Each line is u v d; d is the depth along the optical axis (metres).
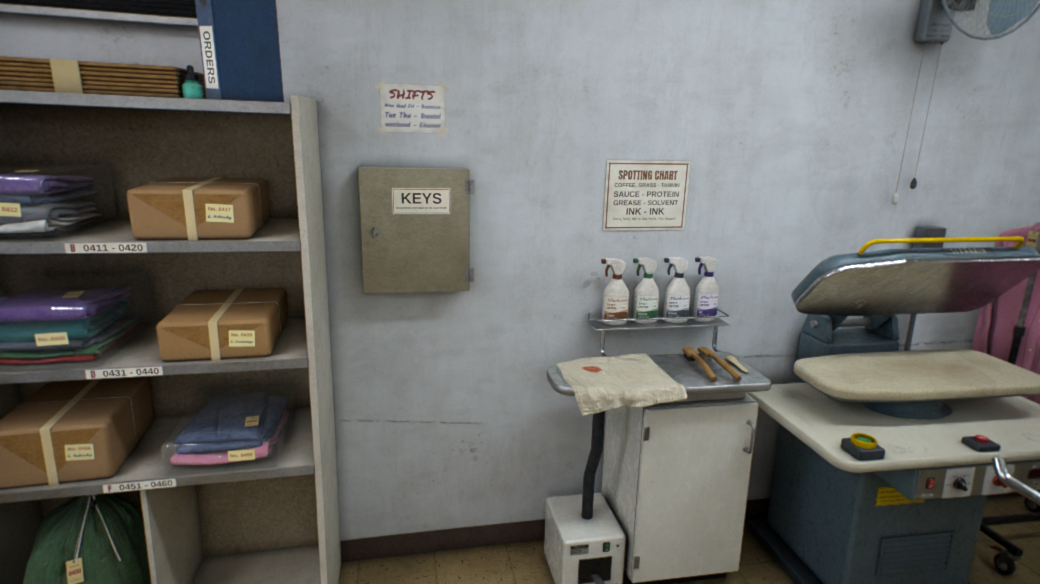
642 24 2.322
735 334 2.735
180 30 2.046
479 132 2.306
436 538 2.700
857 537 2.348
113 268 2.179
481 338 2.512
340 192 2.265
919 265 2.226
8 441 1.849
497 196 2.379
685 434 2.307
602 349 2.527
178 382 2.318
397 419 2.531
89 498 2.103
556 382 2.212
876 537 2.365
